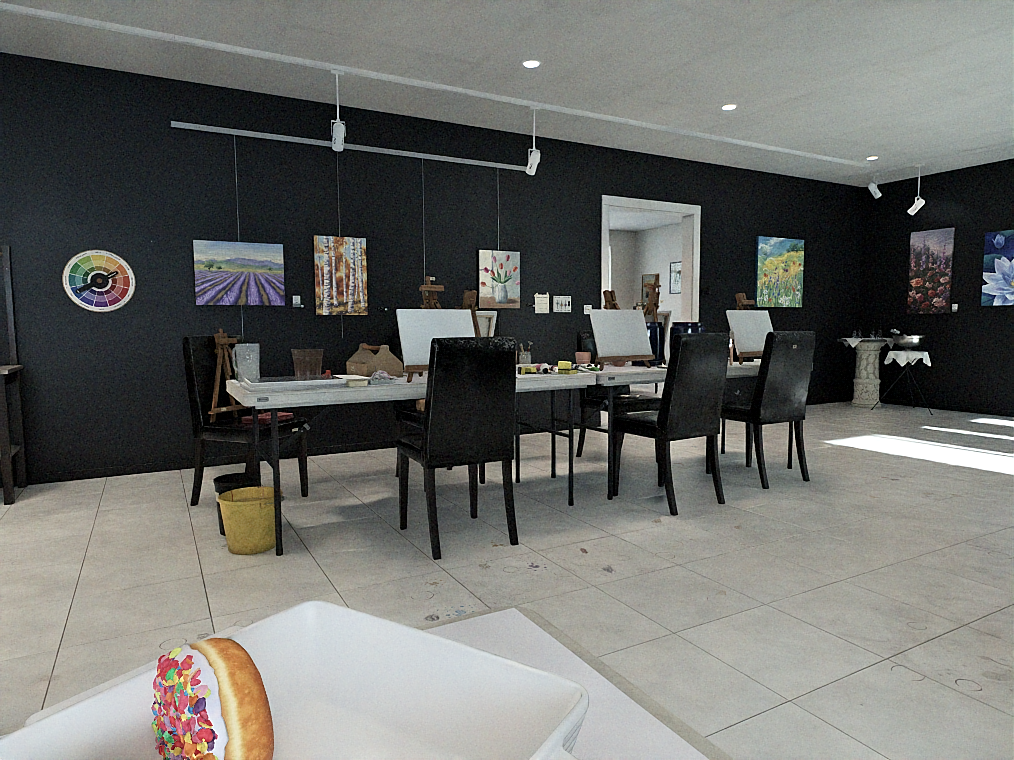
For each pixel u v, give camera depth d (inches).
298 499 149.66
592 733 17.62
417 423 156.02
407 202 207.96
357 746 16.87
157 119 172.85
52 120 161.93
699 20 142.09
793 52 159.31
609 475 147.16
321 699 18.91
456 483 163.68
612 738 17.41
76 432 169.16
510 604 93.06
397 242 207.32
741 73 172.57
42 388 164.94
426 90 183.65
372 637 18.56
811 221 303.53
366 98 189.85
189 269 179.14
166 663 14.57
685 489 156.38
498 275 224.24
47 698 70.30
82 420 169.61
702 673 74.46
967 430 237.61
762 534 122.96
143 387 175.83
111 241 169.83
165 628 86.35
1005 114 208.39
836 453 197.80
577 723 14.19
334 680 18.87
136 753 15.14
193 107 176.74
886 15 140.32
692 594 96.08
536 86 181.09
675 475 170.74
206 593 97.69
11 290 158.50
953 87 183.94
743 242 282.81
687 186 264.86
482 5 134.76
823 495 150.21
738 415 161.45
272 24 142.69
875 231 316.38
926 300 295.69
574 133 226.27
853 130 224.82
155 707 15.01
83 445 170.12
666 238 443.38
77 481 168.36
